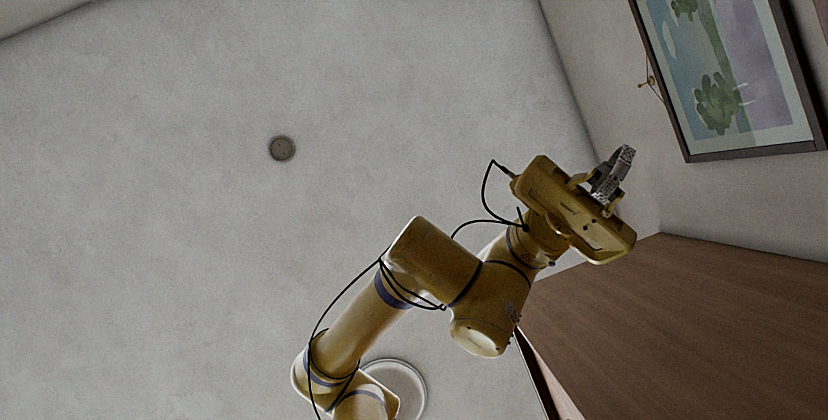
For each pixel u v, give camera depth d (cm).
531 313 129.5
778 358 70.4
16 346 188.7
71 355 189.2
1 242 185.1
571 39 163.4
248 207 184.5
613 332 99.4
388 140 182.6
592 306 117.4
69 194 183.6
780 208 98.8
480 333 68.5
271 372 190.3
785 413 59.6
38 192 183.5
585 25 149.6
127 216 184.5
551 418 159.4
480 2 178.3
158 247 185.6
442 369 190.6
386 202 184.6
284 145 182.1
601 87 155.8
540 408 192.3
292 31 178.8
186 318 188.2
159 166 182.9
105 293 187.1
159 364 189.7
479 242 186.2
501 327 69.1
